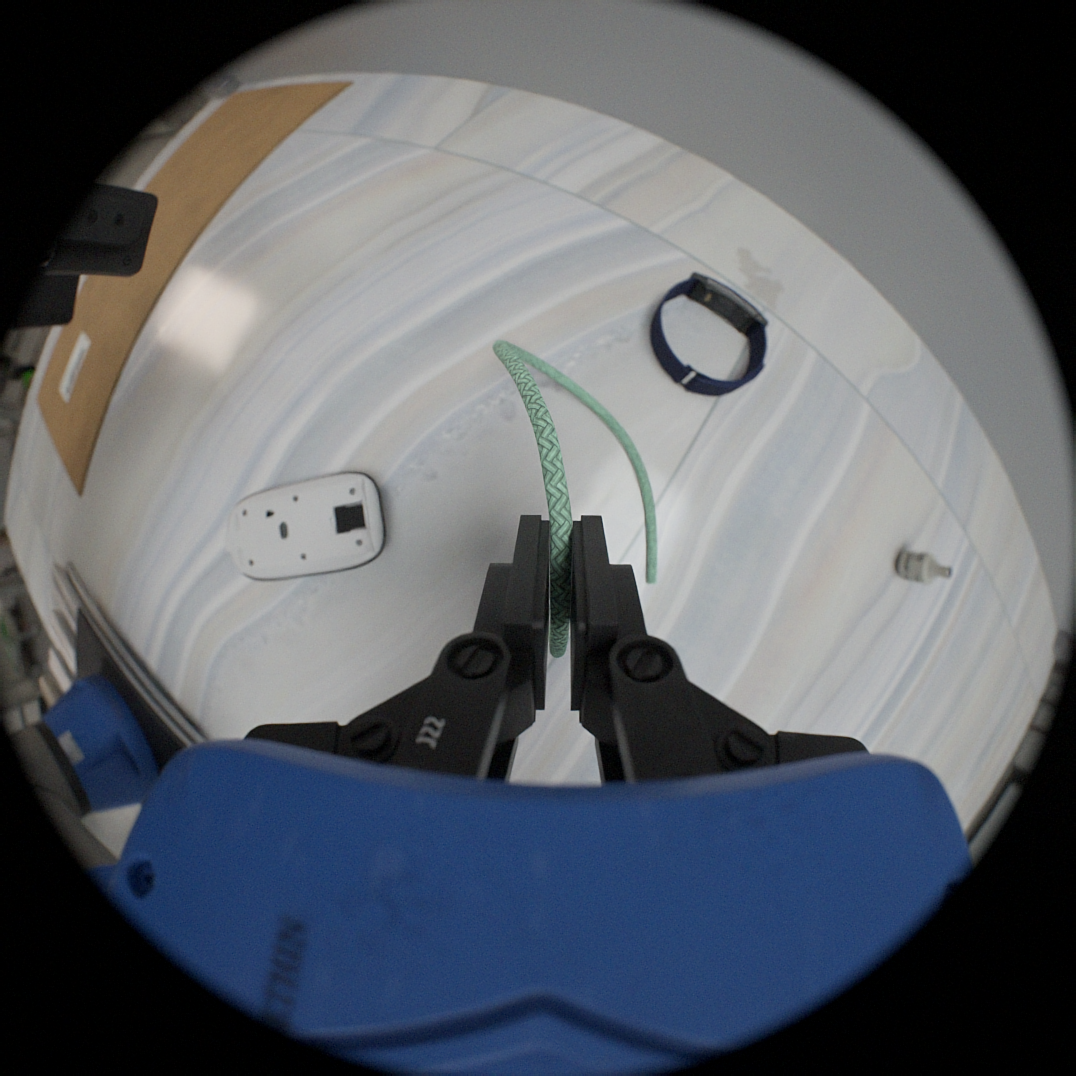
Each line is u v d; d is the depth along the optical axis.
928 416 0.202
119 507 0.229
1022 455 0.163
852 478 0.209
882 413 0.205
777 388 0.208
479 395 0.215
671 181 0.200
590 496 0.216
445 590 0.222
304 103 0.197
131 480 0.227
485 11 0.109
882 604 0.213
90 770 0.139
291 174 0.207
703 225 0.202
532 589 0.074
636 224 0.204
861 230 0.161
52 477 0.233
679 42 0.099
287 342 0.216
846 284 0.199
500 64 0.170
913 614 0.212
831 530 0.212
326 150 0.205
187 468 0.224
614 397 0.212
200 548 0.227
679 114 0.165
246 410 0.220
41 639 1.077
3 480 1.048
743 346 0.207
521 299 0.211
